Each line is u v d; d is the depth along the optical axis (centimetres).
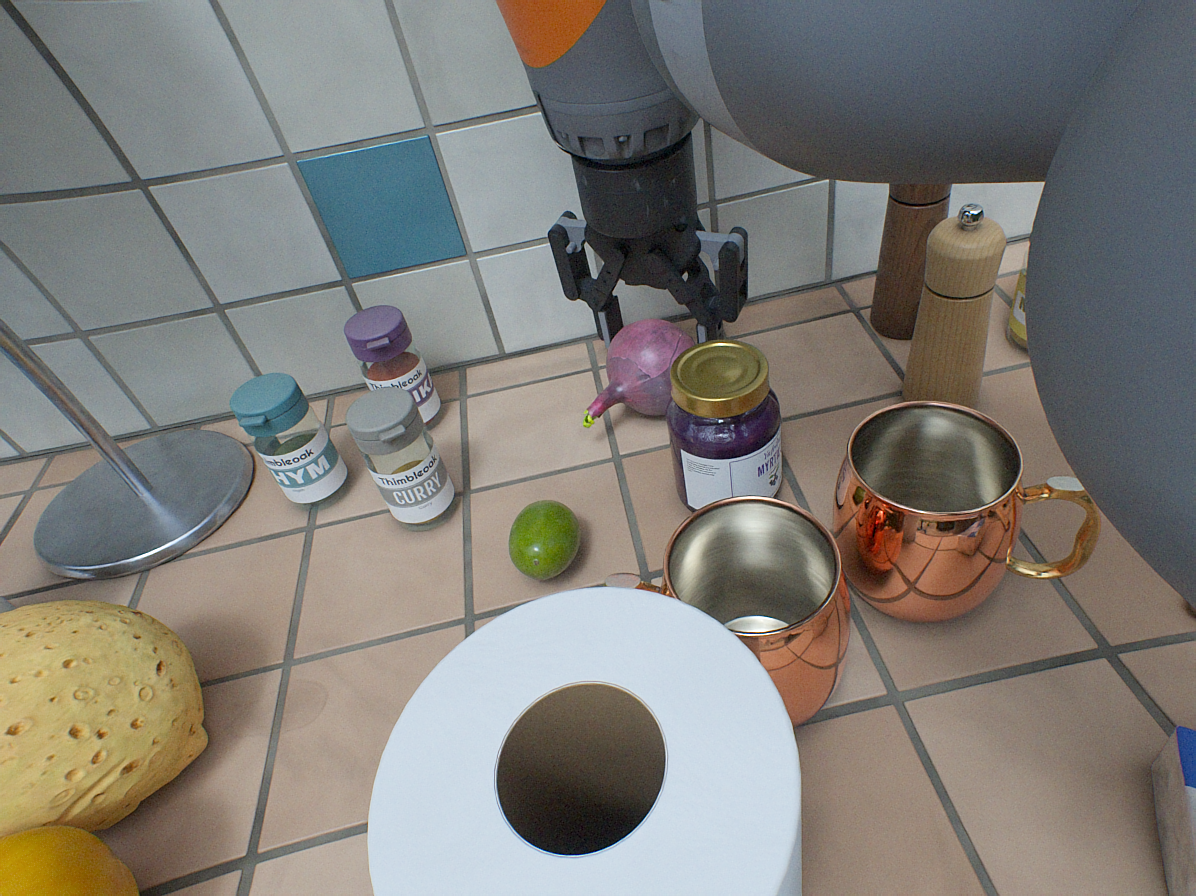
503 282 64.8
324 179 57.1
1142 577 45.6
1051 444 53.6
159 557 56.6
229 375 66.2
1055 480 40.4
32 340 61.8
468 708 20.0
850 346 64.0
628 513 54.5
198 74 51.8
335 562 54.9
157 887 41.2
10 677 37.7
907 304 61.3
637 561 51.2
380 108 54.7
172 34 50.3
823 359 63.3
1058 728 40.1
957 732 40.6
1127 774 38.4
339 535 56.7
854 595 47.1
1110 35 19.3
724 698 19.2
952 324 51.4
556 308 67.3
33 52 50.4
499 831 17.7
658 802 17.6
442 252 62.2
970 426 43.7
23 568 58.7
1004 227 70.2
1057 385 11.9
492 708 19.9
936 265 49.6
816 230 66.9
